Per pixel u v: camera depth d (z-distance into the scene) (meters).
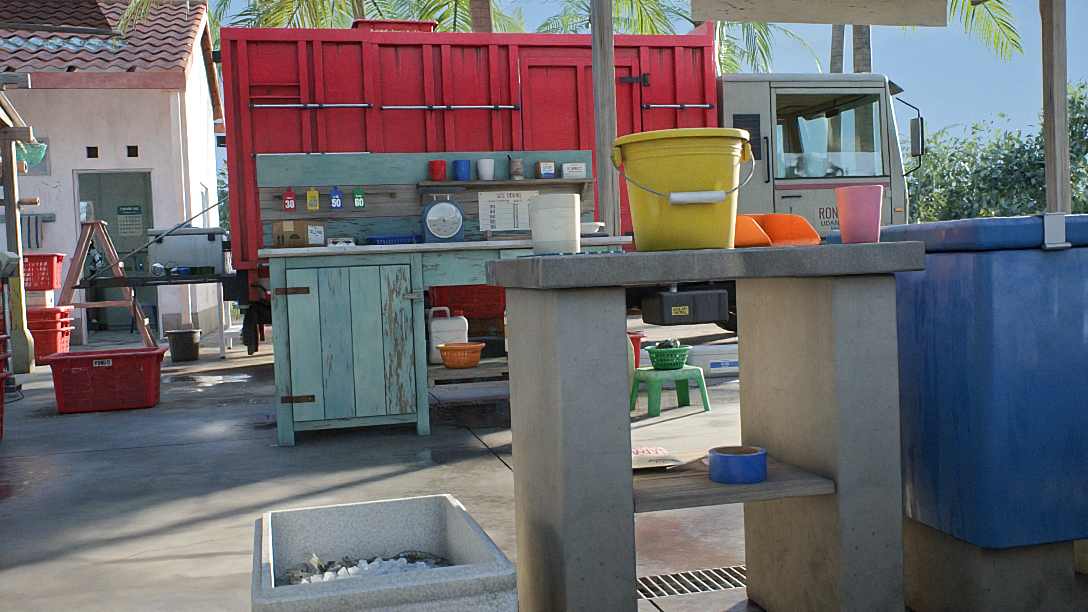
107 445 4.430
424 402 4.340
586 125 7.378
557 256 1.543
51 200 11.748
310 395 4.207
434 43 7.103
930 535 1.905
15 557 2.654
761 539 2.013
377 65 7.023
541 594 1.778
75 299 11.834
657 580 2.272
